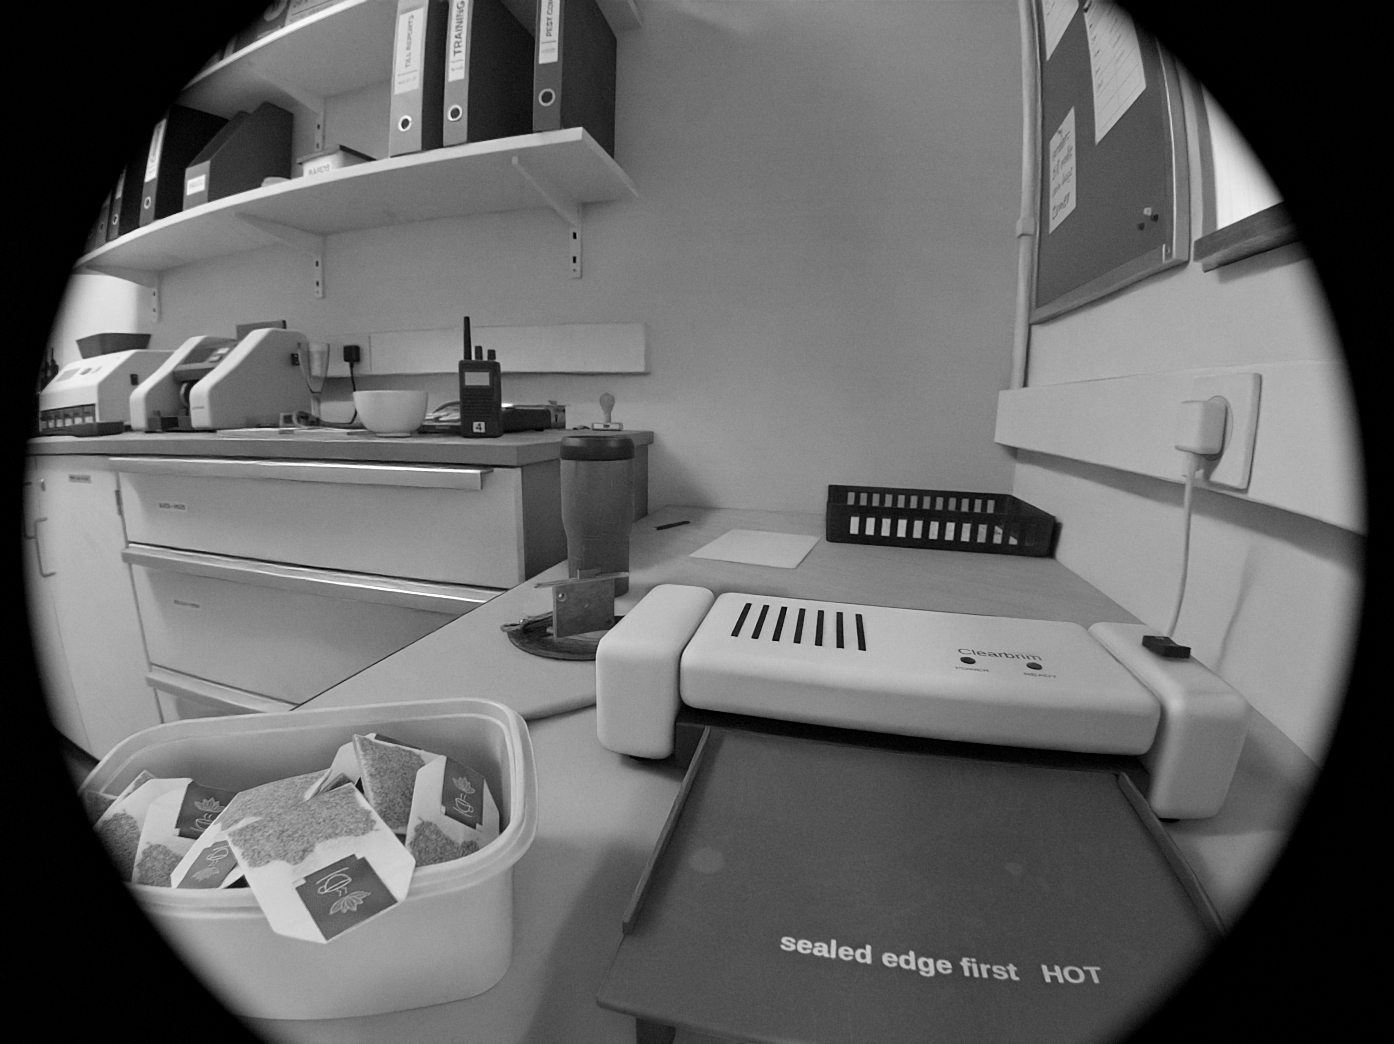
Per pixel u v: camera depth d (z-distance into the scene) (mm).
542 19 862
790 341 1157
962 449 1119
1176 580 534
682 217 1159
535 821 200
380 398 805
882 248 1084
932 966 170
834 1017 155
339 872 158
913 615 377
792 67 1053
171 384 1125
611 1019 186
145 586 979
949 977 166
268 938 158
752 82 1075
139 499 940
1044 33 848
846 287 1113
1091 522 747
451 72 914
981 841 228
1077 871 207
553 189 1083
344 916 144
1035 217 951
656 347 1222
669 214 1164
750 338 1174
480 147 933
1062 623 364
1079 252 775
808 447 1188
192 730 236
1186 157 493
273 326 1235
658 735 325
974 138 1005
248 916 146
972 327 1073
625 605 617
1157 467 505
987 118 992
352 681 428
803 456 1194
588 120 1002
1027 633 347
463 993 187
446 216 1264
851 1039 147
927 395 1116
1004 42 953
